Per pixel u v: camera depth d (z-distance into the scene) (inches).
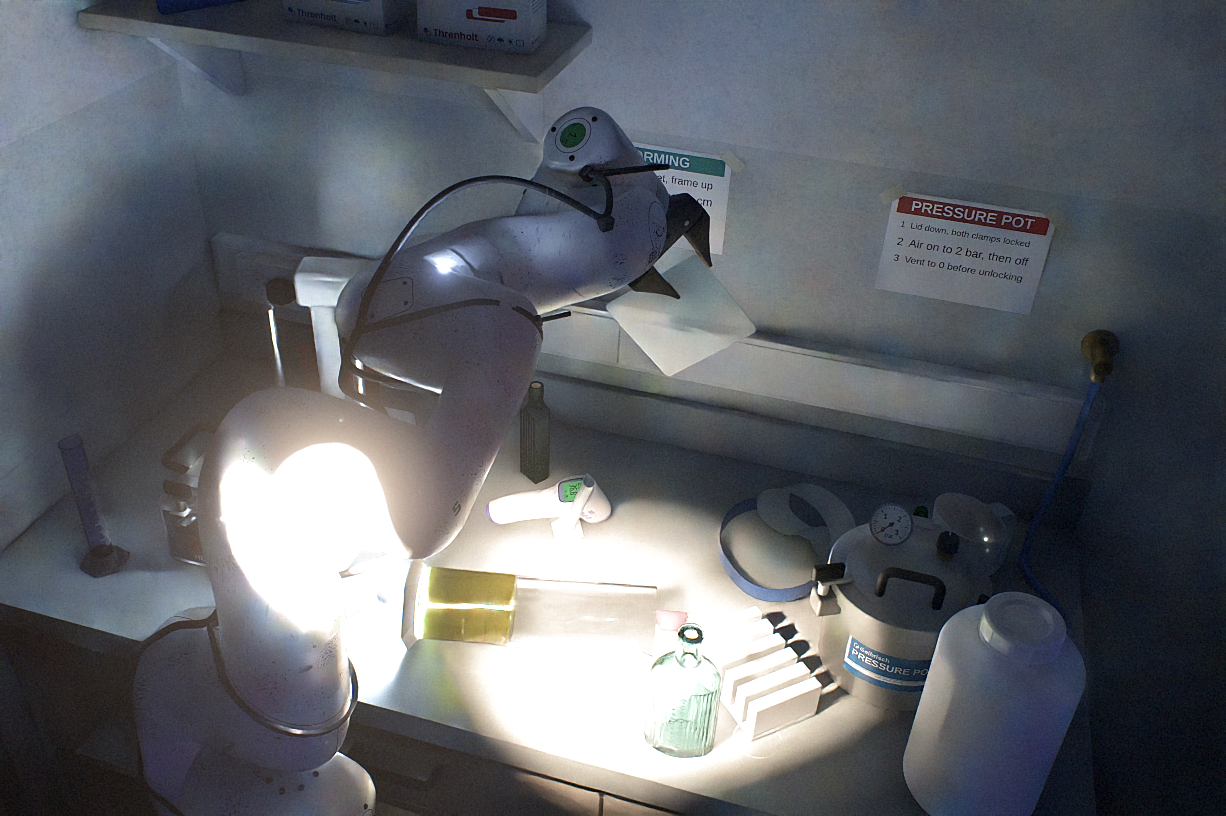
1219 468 56.45
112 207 58.12
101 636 51.37
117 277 59.58
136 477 60.11
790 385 59.55
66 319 56.46
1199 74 47.02
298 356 68.86
